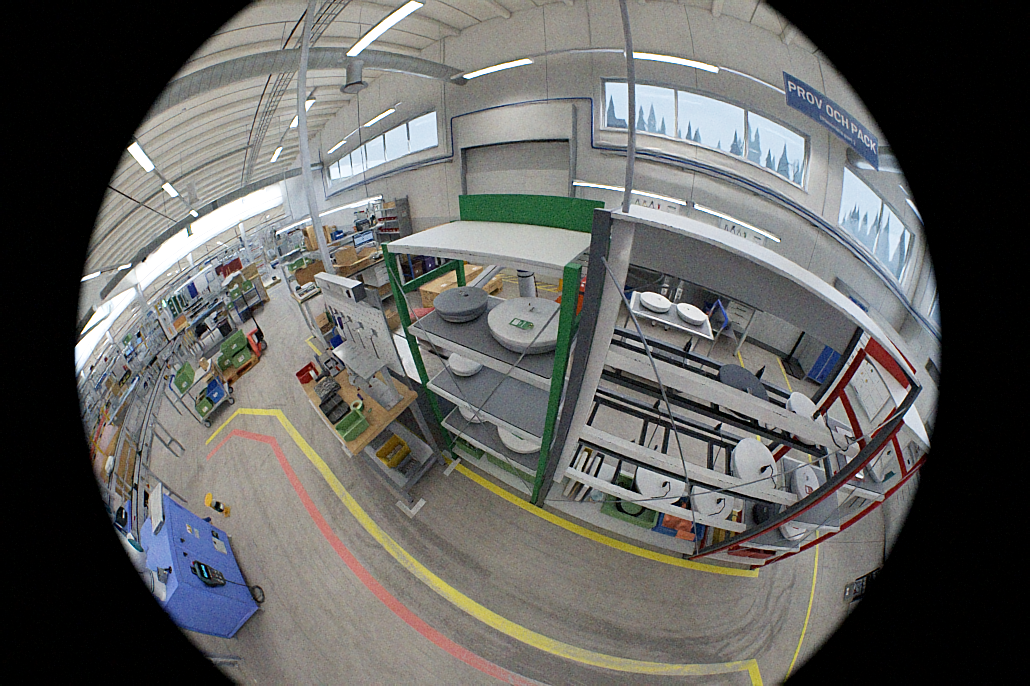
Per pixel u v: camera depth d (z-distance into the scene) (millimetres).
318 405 1215
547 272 572
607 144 2702
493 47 2136
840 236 966
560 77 2247
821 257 1448
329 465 1745
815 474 522
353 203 2823
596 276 508
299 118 636
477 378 1346
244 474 1406
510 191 3959
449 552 1300
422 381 1318
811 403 480
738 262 605
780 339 2577
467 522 1490
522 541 1376
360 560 1143
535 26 1593
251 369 2757
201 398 1638
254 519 1086
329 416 1154
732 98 1122
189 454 1221
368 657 513
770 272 532
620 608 889
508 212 978
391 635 719
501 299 1261
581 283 2615
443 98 3237
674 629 625
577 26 1381
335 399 1256
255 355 2836
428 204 5150
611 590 1013
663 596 874
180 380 1228
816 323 451
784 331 2469
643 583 1000
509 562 1254
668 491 1011
